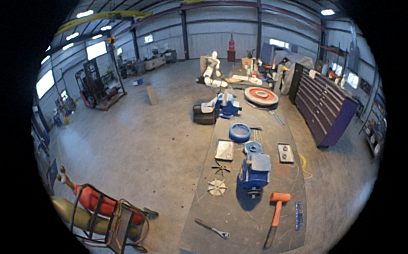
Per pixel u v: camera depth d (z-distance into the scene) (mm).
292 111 2570
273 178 580
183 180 1420
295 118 2337
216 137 884
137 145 1903
